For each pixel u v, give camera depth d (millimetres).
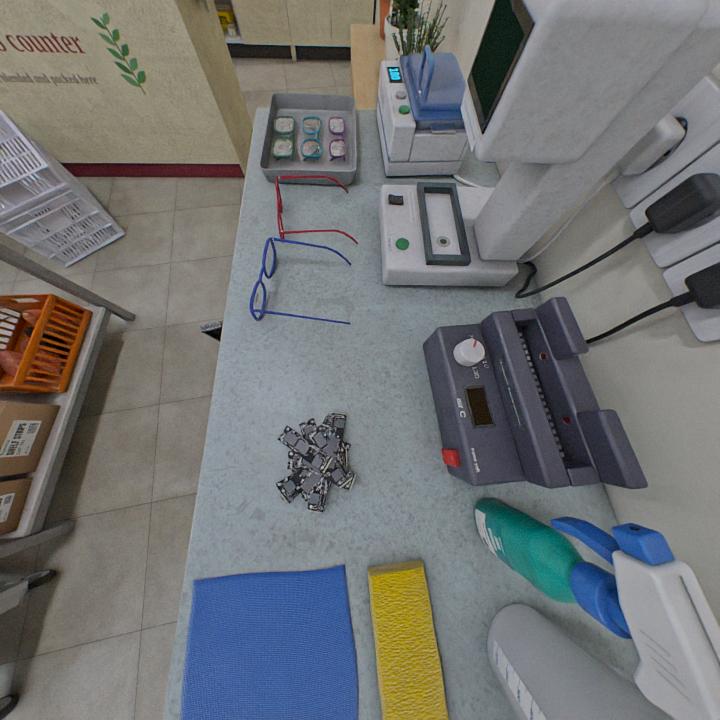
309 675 235
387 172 455
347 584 260
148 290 1338
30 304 992
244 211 428
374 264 399
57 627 872
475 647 246
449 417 273
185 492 1024
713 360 211
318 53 2126
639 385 265
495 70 178
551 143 196
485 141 197
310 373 335
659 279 245
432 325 366
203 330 992
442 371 282
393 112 393
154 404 1139
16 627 869
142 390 1158
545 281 383
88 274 1359
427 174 463
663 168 234
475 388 262
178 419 1120
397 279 364
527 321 263
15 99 1214
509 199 286
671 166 228
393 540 274
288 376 333
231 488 286
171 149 1455
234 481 289
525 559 201
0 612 750
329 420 314
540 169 240
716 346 209
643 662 131
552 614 257
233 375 331
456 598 259
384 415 320
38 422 892
